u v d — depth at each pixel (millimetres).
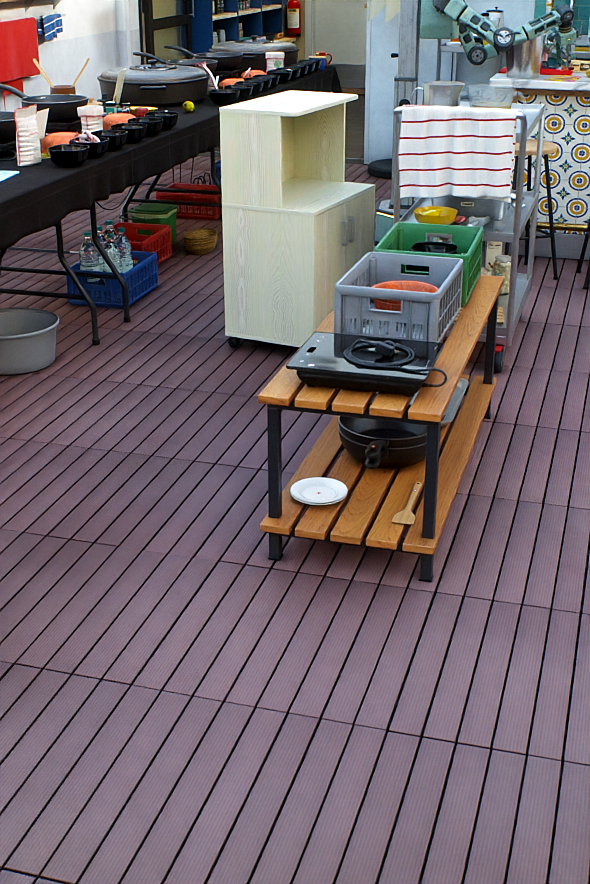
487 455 3827
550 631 2861
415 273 3632
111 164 4702
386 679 2679
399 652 2780
